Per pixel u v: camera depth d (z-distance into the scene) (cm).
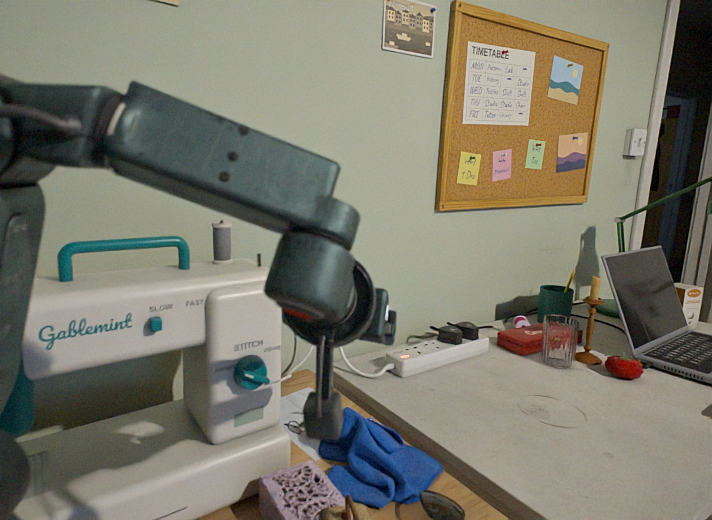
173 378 80.1
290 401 80.8
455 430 73.2
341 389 93.0
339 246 24.6
